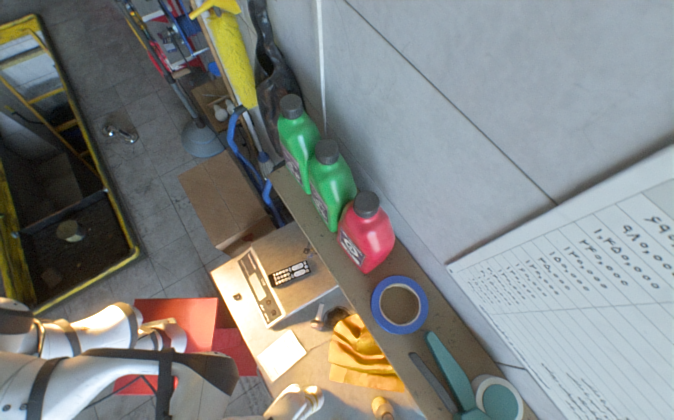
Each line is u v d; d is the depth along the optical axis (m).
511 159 0.273
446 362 0.518
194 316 1.132
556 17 0.184
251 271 1.068
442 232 0.459
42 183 3.309
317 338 1.034
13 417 0.391
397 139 0.426
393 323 0.552
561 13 0.181
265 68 0.738
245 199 1.189
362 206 0.419
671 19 0.144
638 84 0.168
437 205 0.429
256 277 1.055
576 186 0.232
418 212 0.494
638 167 0.185
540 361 0.405
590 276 0.260
